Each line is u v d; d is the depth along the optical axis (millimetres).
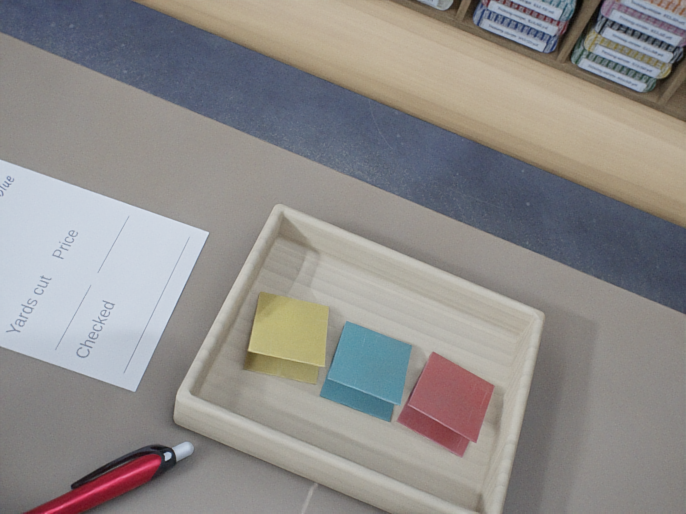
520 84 491
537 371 468
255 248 436
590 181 509
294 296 453
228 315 411
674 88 1842
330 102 1822
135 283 442
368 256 459
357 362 423
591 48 1852
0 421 387
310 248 471
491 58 494
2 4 1766
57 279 433
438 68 491
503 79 491
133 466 377
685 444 463
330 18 491
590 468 442
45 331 415
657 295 1724
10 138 476
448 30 501
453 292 459
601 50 1826
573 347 483
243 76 1807
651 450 456
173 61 1785
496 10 1836
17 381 399
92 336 420
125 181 477
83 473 382
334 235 454
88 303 429
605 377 477
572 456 443
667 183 494
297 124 1764
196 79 1771
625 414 466
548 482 432
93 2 1830
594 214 1813
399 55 492
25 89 498
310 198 501
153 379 415
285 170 509
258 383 420
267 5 492
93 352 415
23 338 411
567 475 437
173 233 464
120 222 461
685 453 460
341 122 1796
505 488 392
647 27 1748
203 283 452
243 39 511
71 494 365
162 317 434
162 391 412
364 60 495
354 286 465
